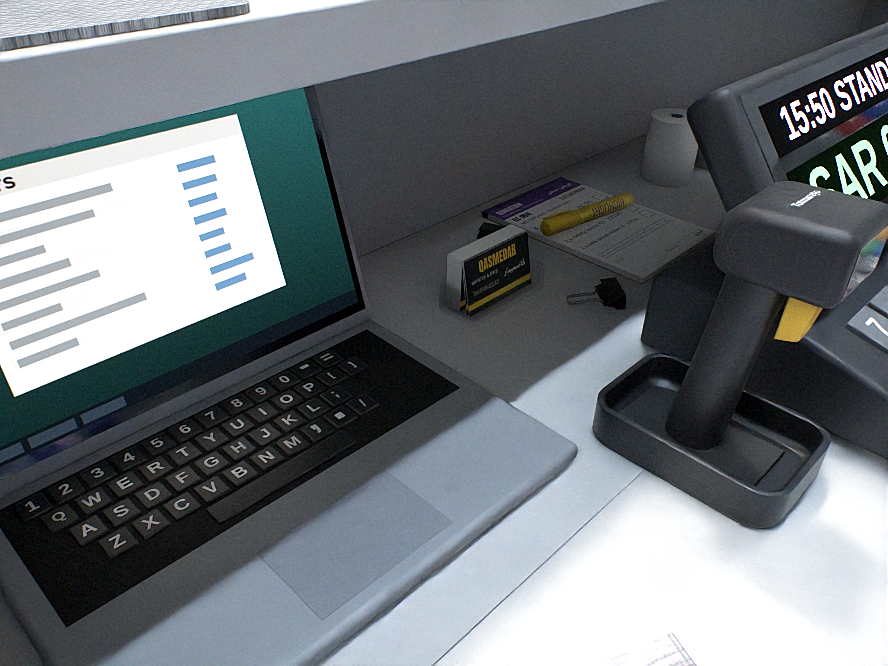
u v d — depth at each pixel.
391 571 0.435
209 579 0.428
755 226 0.418
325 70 0.316
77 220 0.483
